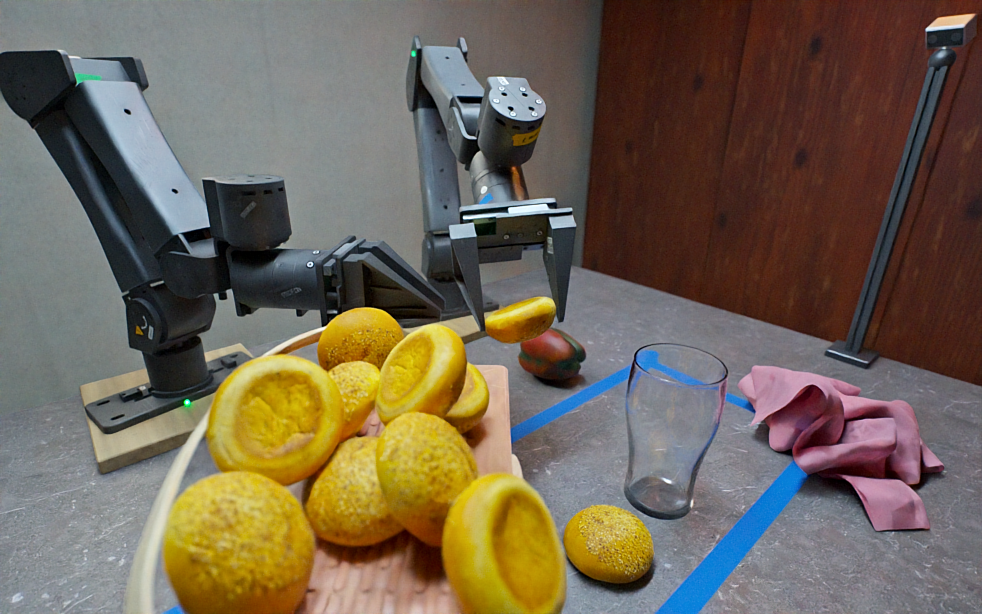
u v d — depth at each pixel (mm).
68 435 590
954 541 462
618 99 2132
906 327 1553
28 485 513
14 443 575
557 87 2171
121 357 1401
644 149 2093
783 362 787
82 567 424
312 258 495
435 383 307
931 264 1473
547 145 2232
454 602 252
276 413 285
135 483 517
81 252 1277
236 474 247
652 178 2096
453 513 241
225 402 276
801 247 1726
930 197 1441
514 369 753
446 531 238
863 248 1591
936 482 536
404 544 285
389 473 255
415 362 332
